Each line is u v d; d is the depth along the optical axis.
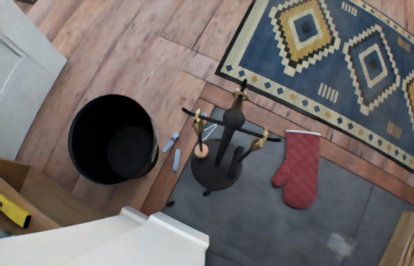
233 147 1.001
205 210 0.961
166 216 0.920
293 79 1.075
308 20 1.146
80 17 1.143
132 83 1.066
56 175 0.976
